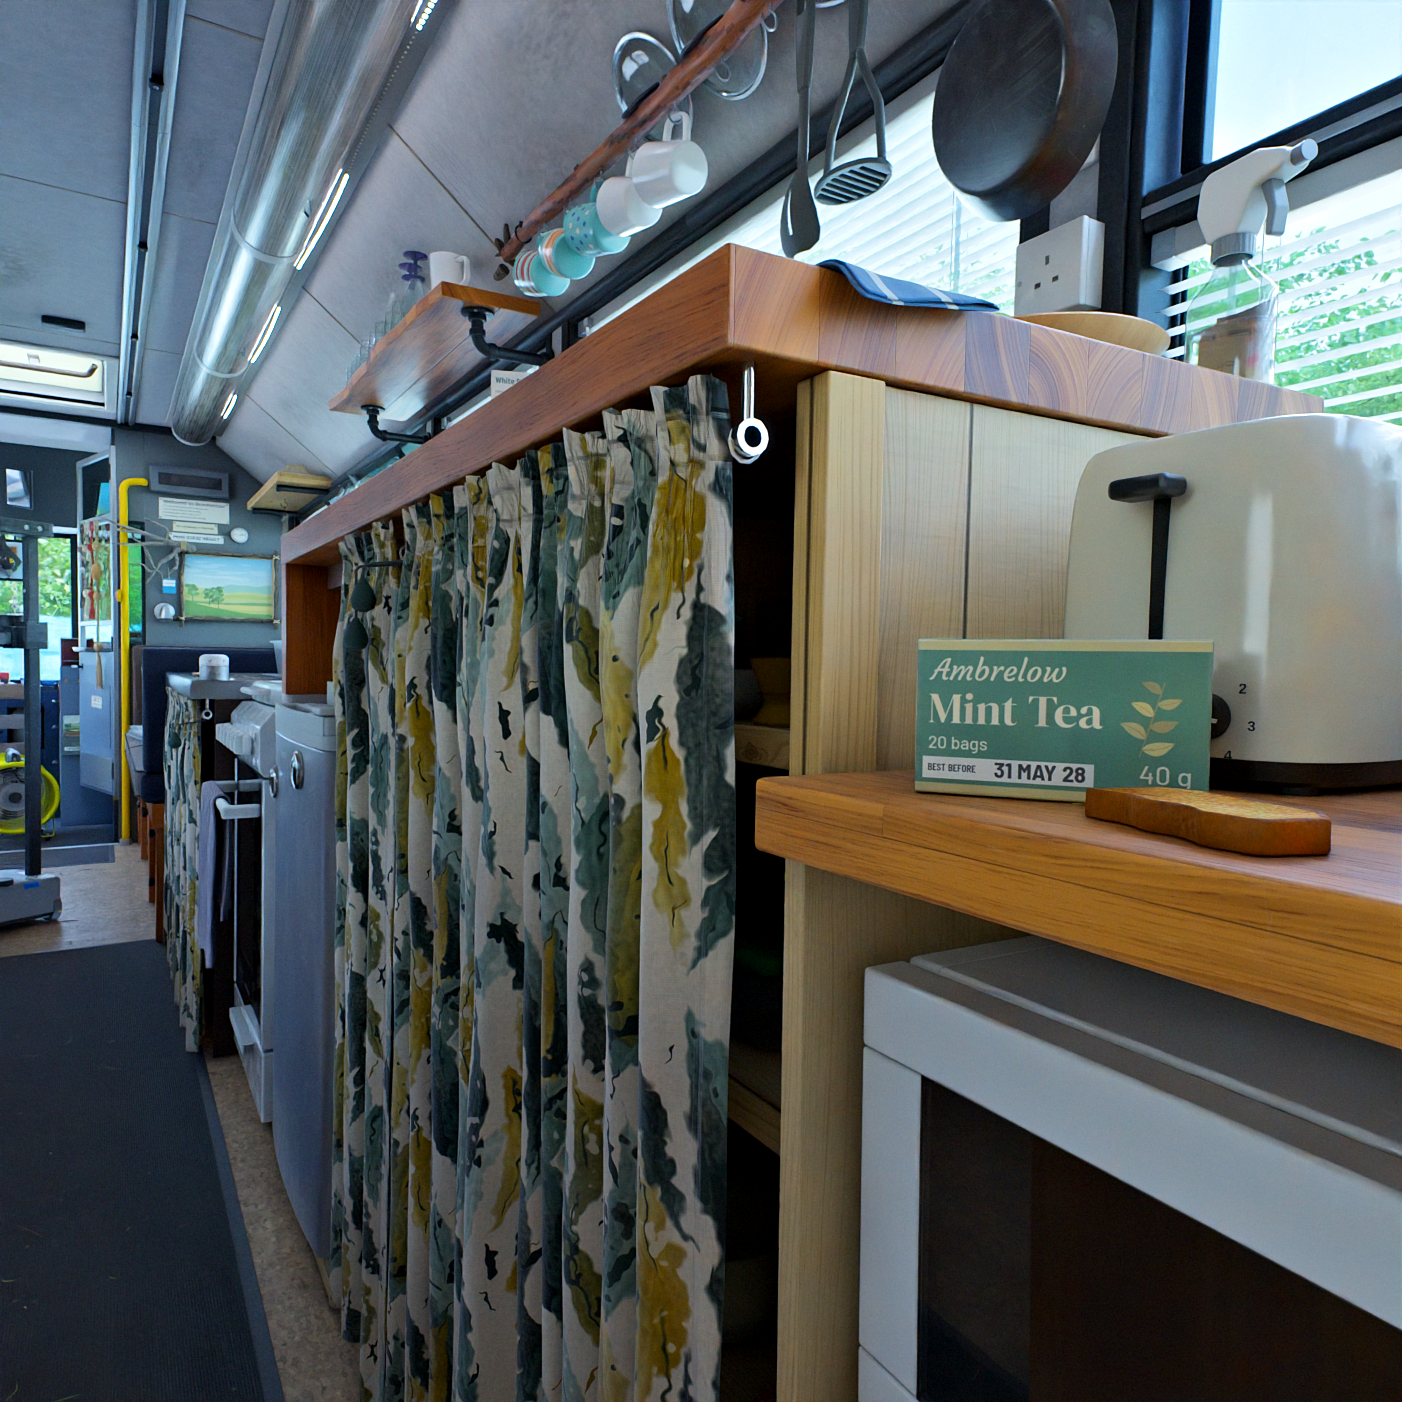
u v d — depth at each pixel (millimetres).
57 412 4805
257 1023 2009
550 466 756
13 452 5546
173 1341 1408
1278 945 297
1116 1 1006
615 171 1757
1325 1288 339
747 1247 948
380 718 1219
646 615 590
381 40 1692
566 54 1610
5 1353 1390
